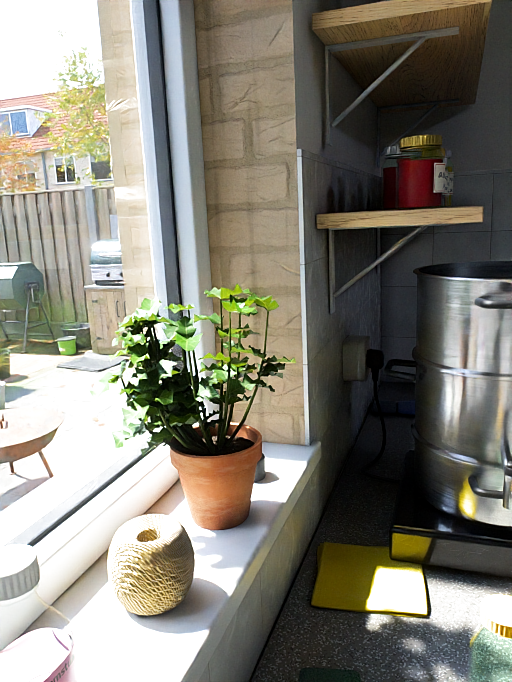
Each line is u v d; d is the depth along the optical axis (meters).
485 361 0.754
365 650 0.682
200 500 0.651
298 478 0.787
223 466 0.625
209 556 0.613
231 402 0.666
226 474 0.634
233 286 0.872
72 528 0.587
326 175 0.945
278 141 0.800
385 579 0.802
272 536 0.671
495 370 0.750
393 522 0.845
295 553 0.827
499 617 0.520
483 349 0.752
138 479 0.693
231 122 0.816
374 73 1.099
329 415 1.026
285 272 0.839
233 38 0.789
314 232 0.878
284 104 0.786
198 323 0.848
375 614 0.742
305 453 0.863
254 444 0.650
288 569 0.793
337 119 0.925
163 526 0.546
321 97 0.926
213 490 0.640
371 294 1.489
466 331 0.761
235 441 0.697
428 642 0.690
